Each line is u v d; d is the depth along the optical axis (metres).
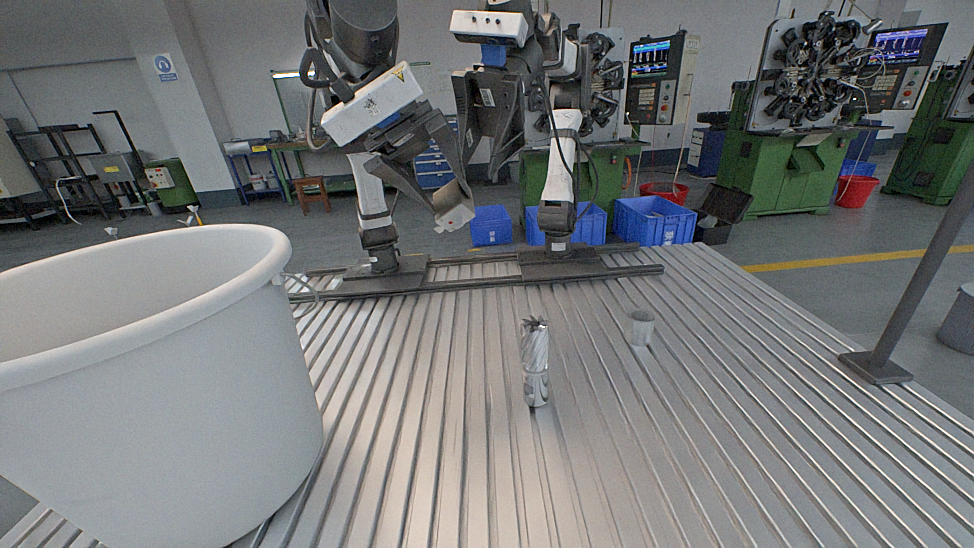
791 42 2.825
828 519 0.359
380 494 0.409
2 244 4.432
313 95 0.510
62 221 5.125
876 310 1.994
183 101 4.702
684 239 2.811
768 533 0.346
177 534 0.323
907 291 0.466
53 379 0.224
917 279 0.453
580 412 0.497
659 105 2.824
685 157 5.981
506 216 3.352
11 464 0.247
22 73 4.736
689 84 2.777
